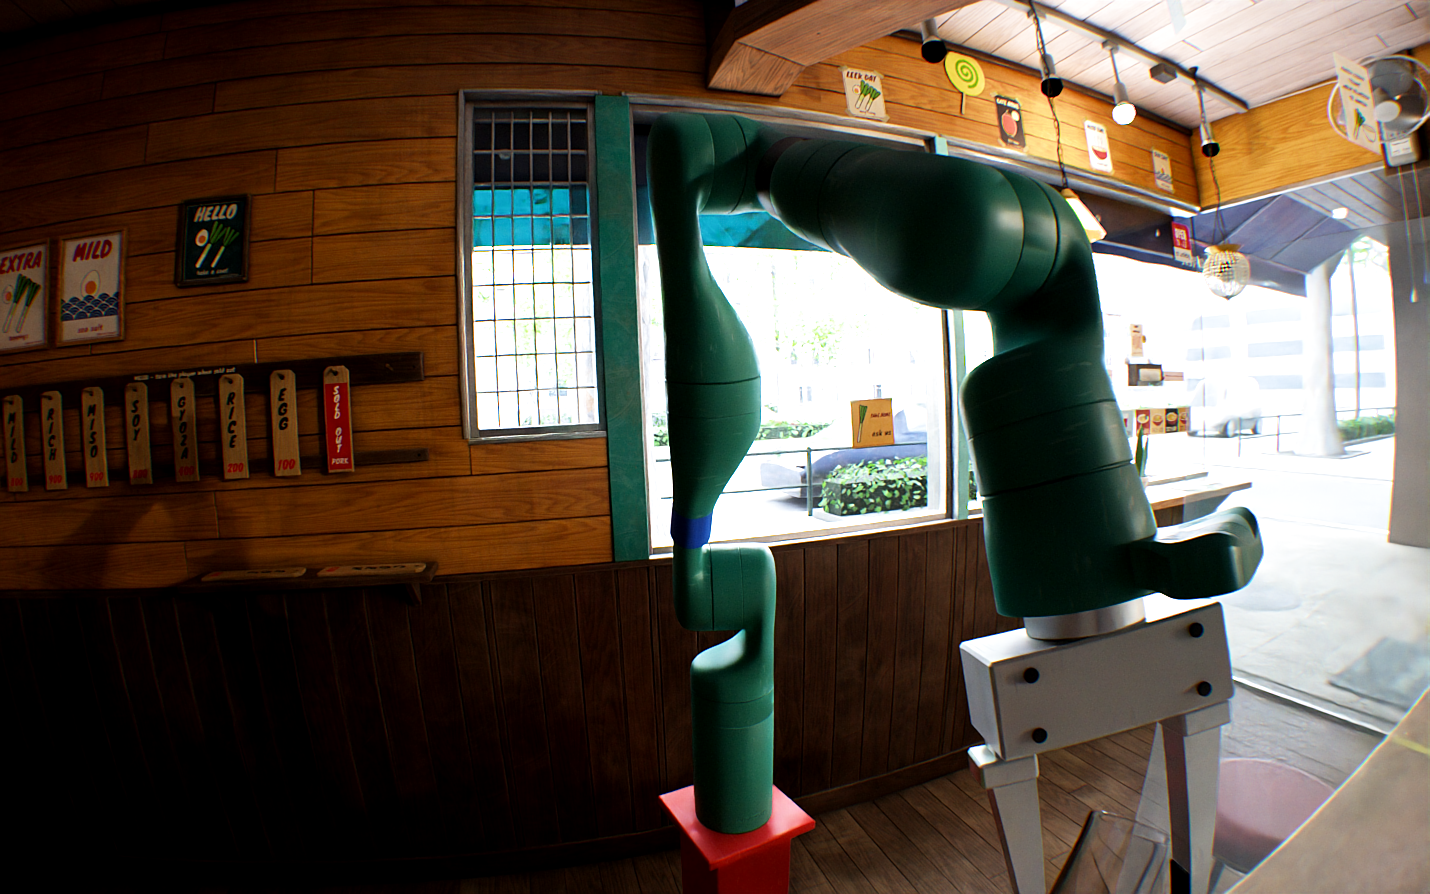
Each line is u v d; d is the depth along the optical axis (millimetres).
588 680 1472
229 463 1213
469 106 1349
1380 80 1000
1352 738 1330
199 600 1233
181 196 1167
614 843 1508
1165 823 1287
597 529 1457
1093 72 1664
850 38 1194
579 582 1453
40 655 1118
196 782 1236
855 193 282
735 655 597
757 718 584
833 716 1653
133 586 1187
